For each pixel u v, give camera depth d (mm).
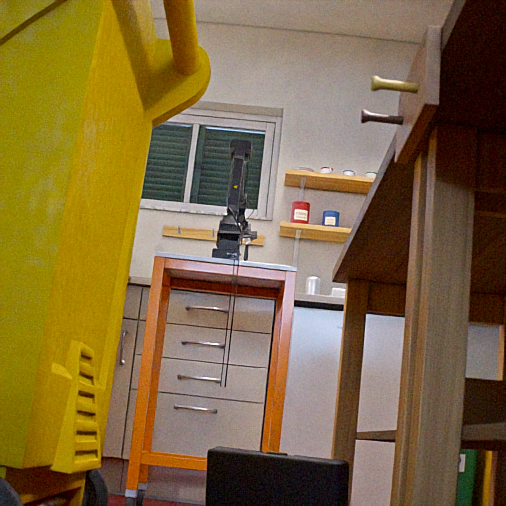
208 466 1841
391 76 4304
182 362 3438
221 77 4308
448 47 965
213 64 4324
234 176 3088
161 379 3424
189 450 3362
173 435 3375
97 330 1876
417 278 1265
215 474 1829
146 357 2678
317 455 3329
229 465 1811
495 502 2226
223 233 2963
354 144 4226
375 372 3397
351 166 4201
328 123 4250
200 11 4268
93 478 1988
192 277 3058
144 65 2053
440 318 1129
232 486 1801
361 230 1835
